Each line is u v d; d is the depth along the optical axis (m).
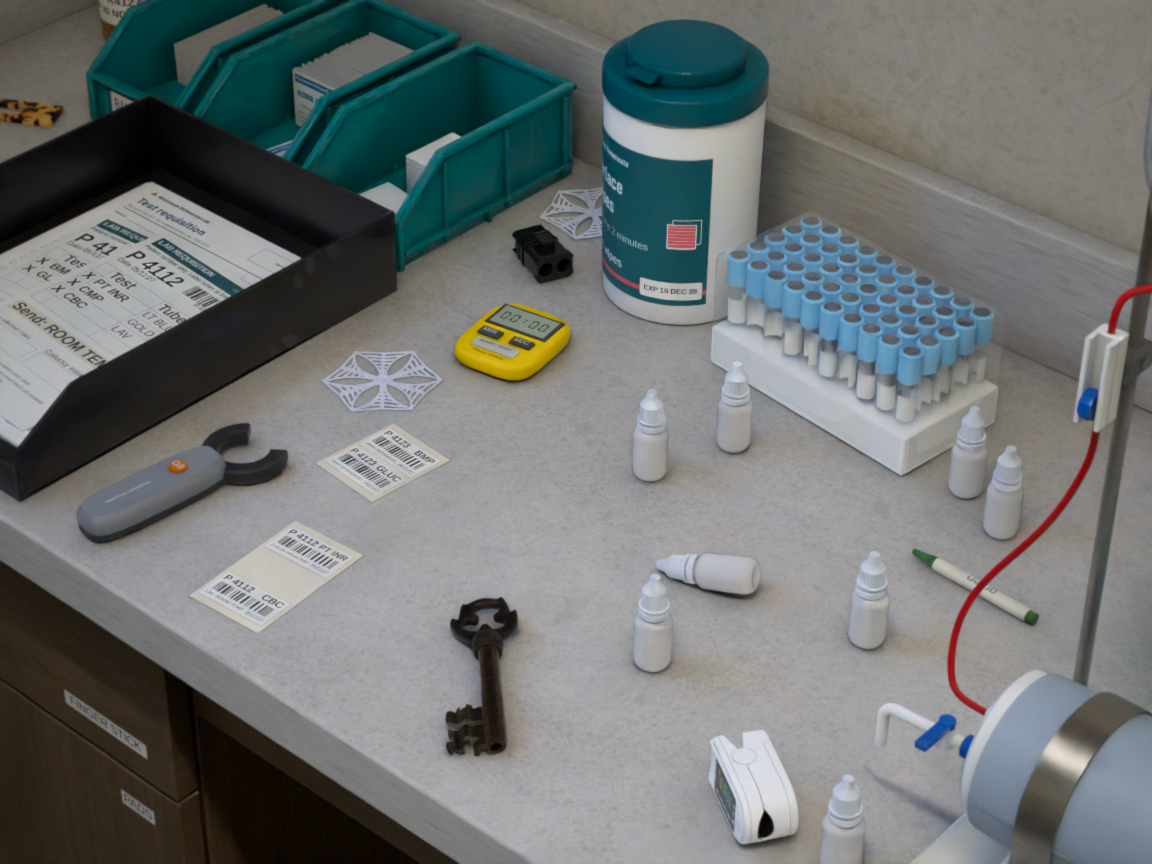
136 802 1.713
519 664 1.493
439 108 1.958
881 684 1.482
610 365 1.747
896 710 1.318
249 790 1.727
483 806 1.397
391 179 1.940
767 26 1.815
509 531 1.596
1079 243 1.690
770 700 1.470
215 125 1.881
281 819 1.769
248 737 1.617
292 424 1.687
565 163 1.941
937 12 1.708
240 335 1.712
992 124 1.718
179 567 1.564
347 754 1.444
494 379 1.732
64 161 1.877
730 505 1.620
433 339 1.771
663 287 1.768
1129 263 1.670
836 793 1.328
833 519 1.609
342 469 1.646
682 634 1.517
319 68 1.981
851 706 1.466
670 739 1.442
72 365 1.728
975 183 1.750
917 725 1.312
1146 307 1.216
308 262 1.736
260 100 1.979
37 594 1.679
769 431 1.686
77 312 1.781
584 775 1.418
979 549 1.586
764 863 1.364
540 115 1.900
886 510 1.617
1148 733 1.243
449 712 1.450
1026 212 1.722
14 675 1.755
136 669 1.632
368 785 1.443
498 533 1.594
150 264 1.833
